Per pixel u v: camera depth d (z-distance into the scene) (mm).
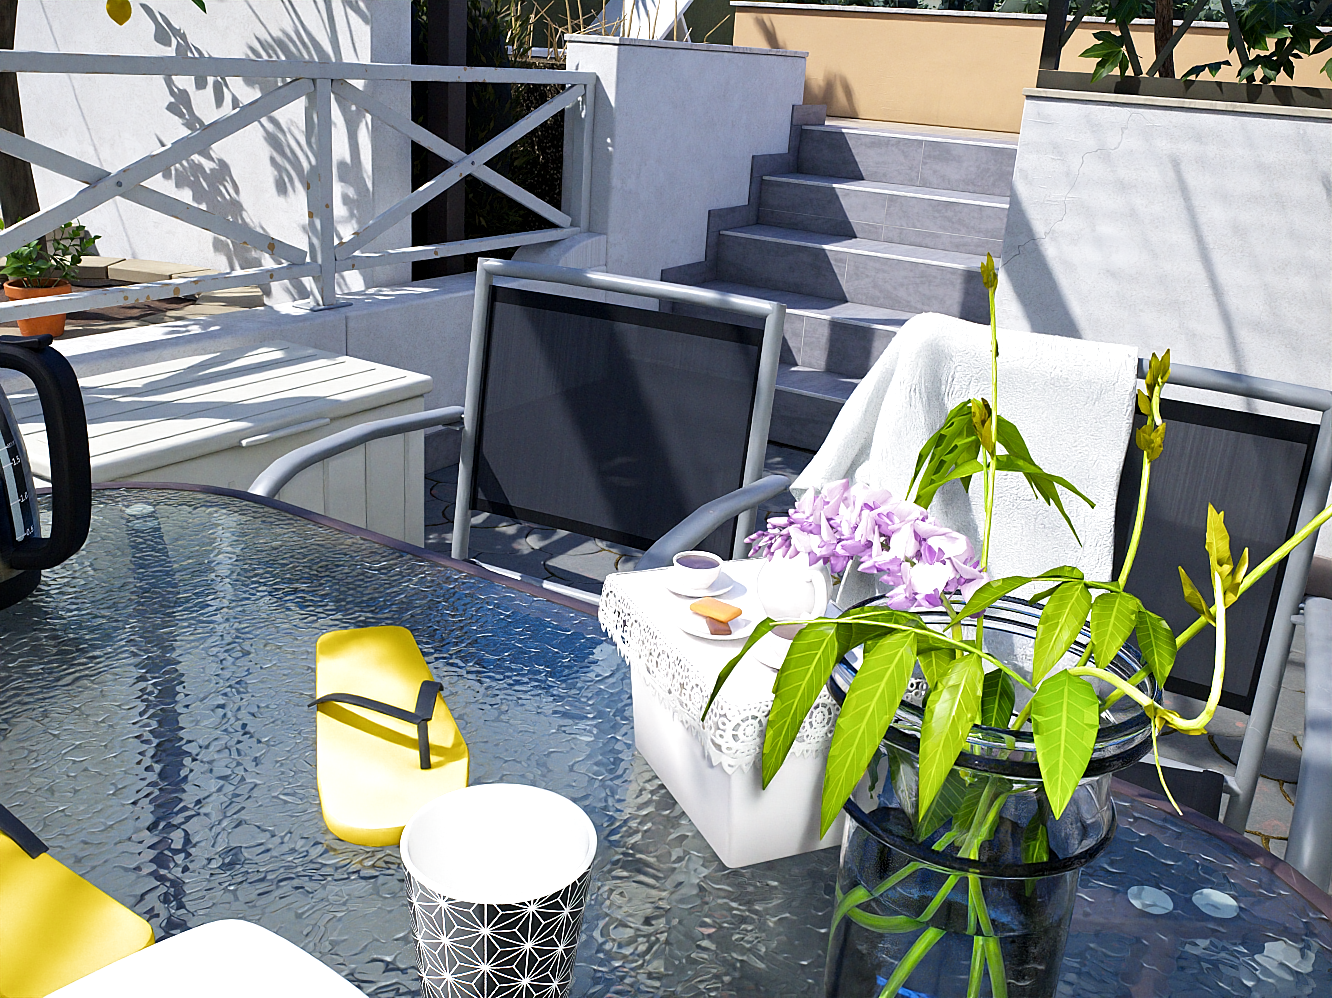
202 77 3574
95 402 2239
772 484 1532
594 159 3933
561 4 7261
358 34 3229
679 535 1319
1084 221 3111
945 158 4646
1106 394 1353
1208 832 779
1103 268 3115
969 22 5409
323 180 3019
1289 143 2833
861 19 5656
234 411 2235
